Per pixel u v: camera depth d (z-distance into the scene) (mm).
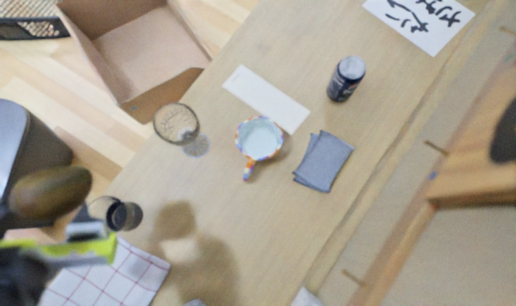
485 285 238
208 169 715
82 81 1717
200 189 706
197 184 708
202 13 1797
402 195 524
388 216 520
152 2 1740
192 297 659
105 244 372
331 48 774
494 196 250
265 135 724
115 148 1638
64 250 364
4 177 1184
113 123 1666
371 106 742
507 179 230
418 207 392
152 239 684
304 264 670
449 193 298
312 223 687
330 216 690
